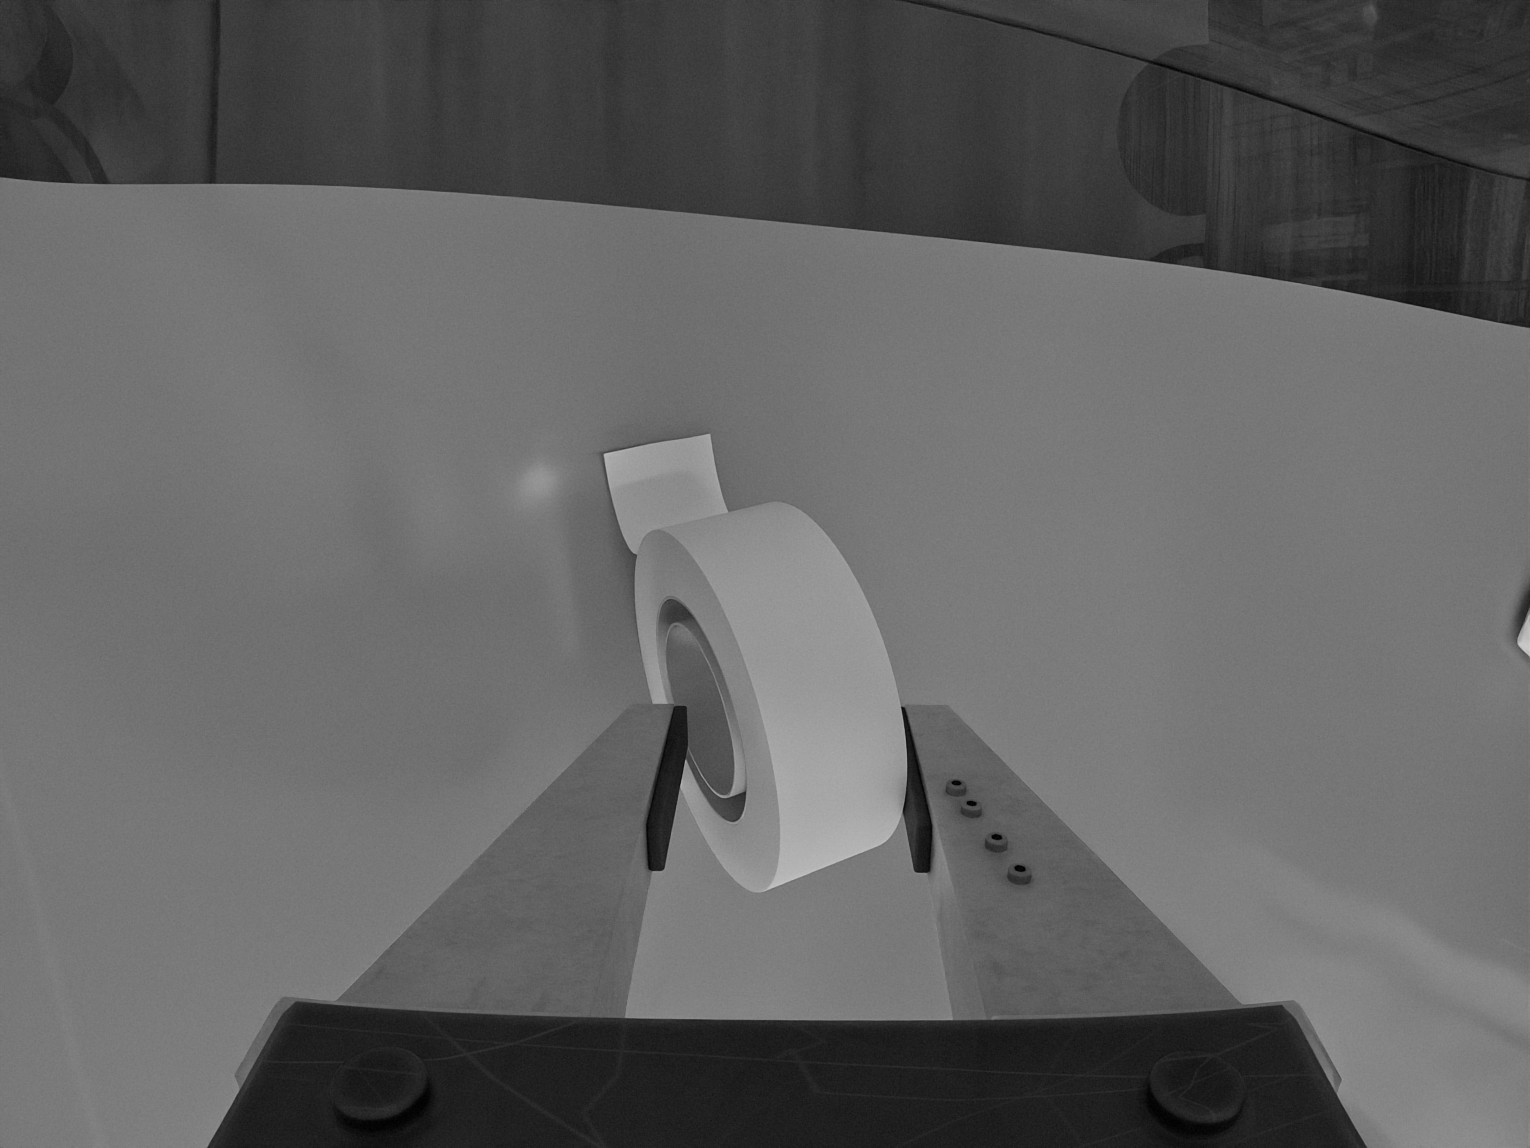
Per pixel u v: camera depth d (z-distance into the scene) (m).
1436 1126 0.336
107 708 0.138
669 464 0.166
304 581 0.147
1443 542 0.263
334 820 0.154
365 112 0.145
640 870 0.120
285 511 0.144
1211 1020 0.063
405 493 0.150
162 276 0.131
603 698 0.169
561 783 0.130
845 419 0.179
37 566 0.130
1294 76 0.219
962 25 0.182
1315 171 0.228
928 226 0.187
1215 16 0.207
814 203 0.177
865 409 0.180
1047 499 0.201
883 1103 0.058
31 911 0.137
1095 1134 0.055
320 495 0.145
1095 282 0.196
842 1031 0.064
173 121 0.133
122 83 0.129
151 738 0.141
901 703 0.195
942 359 0.185
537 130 0.155
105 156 0.130
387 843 0.159
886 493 0.185
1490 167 0.260
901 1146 0.055
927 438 0.187
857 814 0.131
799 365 0.173
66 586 0.133
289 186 0.136
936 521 0.191
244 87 0.137
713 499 0.169
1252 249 0.223
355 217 0.140
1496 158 0.258
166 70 0.131
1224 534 0.224
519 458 0.156
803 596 0.128
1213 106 0.211
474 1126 0.056
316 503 0.145
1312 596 0.241
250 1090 0.057
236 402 0.138
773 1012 0.196
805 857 0.132
